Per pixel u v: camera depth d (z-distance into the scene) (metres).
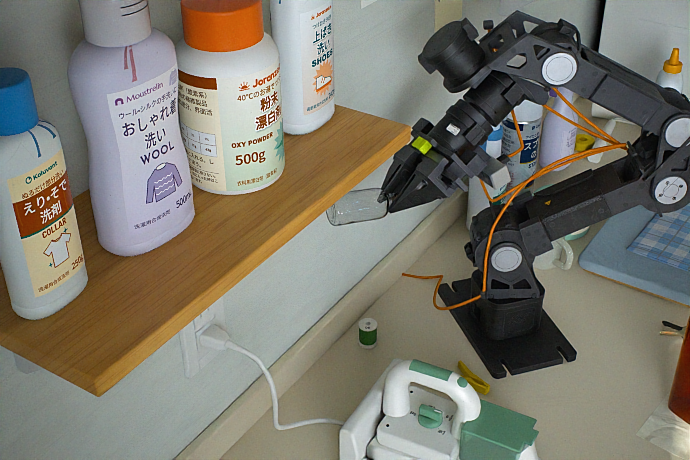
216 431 1.169
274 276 1.205
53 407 0.926
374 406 1.145
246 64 0.797
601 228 1.564
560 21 1.163
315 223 1.253
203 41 0.792
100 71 0.692
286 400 1.280
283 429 1.182
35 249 0.684
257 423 1.246
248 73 0.799
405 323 1.409
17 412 0.885
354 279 1.402
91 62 0.693
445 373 1.079
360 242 1.381
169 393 1.086
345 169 0.897
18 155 0.645
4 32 0.744
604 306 1.436
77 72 0.697
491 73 1.177
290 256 1.224
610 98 1.162
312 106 0.936
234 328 1.162
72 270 0.722
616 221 1.578
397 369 1.107
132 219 0.761
